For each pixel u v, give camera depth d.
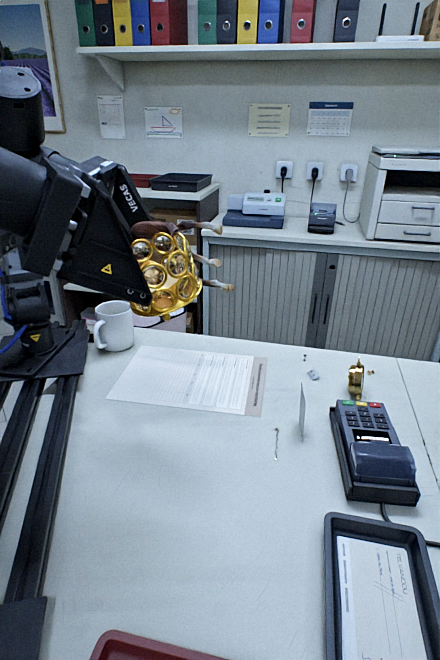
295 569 0.483
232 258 2.019
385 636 0.417
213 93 2.067
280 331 2.123
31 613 0.402
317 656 0.405
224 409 0.747
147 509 0.554
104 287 0.331
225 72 2.014
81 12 1.772
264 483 0.597
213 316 2.188
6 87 0.406
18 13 2.081
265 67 1.969
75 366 0.803
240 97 2.049
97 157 0.512
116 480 0.598
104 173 0.467
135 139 2.250
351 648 0.407
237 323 2.166
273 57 1.870
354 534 0.521
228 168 2.213
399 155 1.702
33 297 0.759
